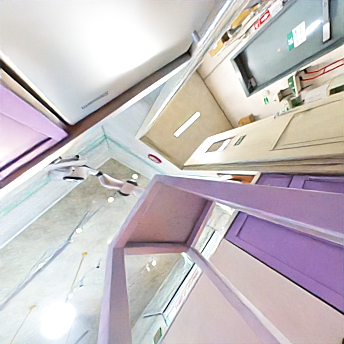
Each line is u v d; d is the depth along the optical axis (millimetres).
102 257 3092
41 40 113
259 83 2558
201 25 319
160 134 2481
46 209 2382
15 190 1473
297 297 398
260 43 2041
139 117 1010
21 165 233
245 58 2302
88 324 3155
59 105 193
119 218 3205
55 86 161
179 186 241
